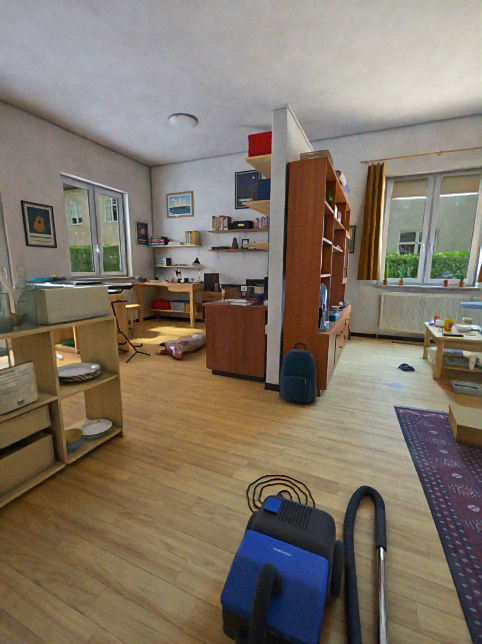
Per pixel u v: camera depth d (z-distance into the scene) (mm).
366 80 3189
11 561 1121
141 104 3695
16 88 3384
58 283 3726
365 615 955
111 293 3656
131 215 5655
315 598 810
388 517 1333
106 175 5076
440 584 1051
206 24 2472
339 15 2374
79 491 1473
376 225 4475
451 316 4272
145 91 3421
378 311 4731
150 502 1408
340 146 4562
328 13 2356
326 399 2532
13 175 3807
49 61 2934
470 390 2638
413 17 2387
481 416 1998
